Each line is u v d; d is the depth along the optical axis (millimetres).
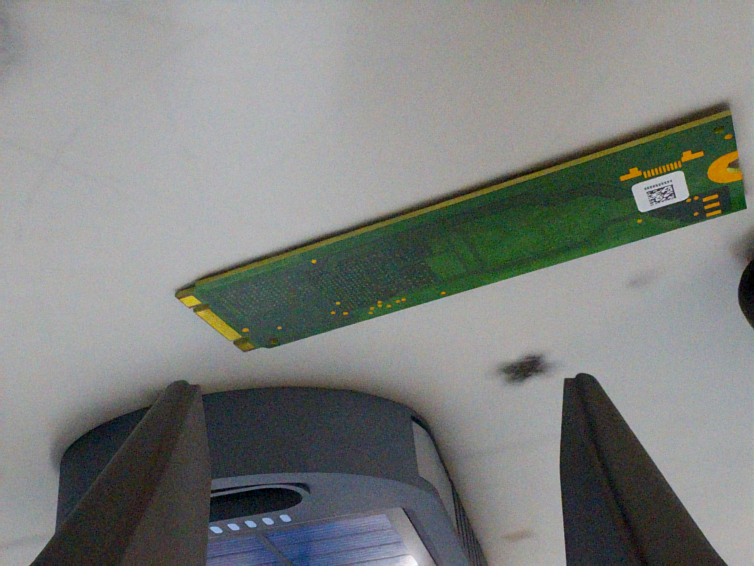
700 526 271
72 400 169
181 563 89
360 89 112
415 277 144
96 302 144
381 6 101
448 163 125
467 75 111
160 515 82
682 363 181
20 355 154
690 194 133
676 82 116
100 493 80
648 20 107
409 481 175
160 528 82
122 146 116
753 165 132
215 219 129
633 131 123
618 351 175
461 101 115
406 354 167
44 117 110
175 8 99
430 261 141
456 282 146
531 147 124
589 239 140
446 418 192
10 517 212
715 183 131
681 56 112
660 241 145
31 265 134
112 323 149
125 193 123
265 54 105
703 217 138
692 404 198
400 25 104
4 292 139
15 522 215
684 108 120
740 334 174
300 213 130
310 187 126
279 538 198
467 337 164
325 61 107
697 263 152
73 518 77
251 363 164
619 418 88
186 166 120
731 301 163
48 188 121
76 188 121
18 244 130
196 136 115
